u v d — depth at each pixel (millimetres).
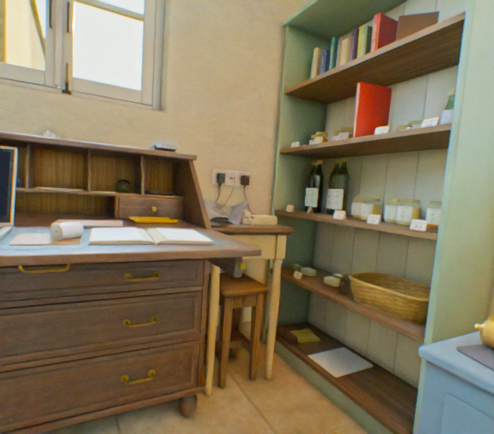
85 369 1022
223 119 1672
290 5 1778
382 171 1544
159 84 1617
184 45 1536
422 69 1306
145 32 1559
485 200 1051
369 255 1605
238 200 1767
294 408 1337
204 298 1190
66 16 1403
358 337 1658
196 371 1207
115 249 704
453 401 759
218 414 1271
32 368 952
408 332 1074
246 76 1704
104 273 1015
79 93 1460
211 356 1364
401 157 1455
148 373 1119
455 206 975
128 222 1197
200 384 1224
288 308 1938
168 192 1430
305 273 1736
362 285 1298
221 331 1415
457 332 1064
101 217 1306
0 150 856
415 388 1368
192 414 1241
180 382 1182
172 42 1509
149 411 1261
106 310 1031
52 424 989
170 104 1537
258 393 1420
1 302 900
